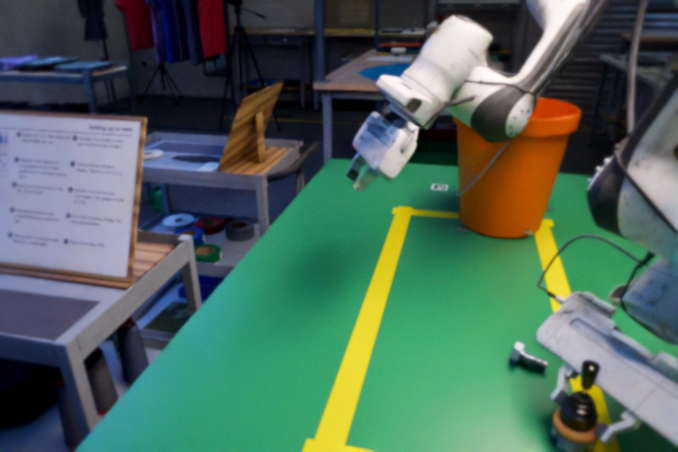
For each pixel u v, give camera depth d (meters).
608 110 5.040
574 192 1.407
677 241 0.512
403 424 0.656
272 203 3.533
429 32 4.079
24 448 1.015
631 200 0.537
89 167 1.008
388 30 5.991
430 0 5.965
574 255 1.072
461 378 0.734
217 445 0.628
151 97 7.179
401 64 3.161
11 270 1.040
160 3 3.938
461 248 1.105
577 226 1.204
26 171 1.039
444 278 0.990
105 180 1.000
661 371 0.560
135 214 0.985
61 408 0.959
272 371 0.750
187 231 1.908
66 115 1.020
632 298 0.594
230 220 2.040
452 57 0.794
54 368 1.154
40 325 0.879
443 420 0.662
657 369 0.565
